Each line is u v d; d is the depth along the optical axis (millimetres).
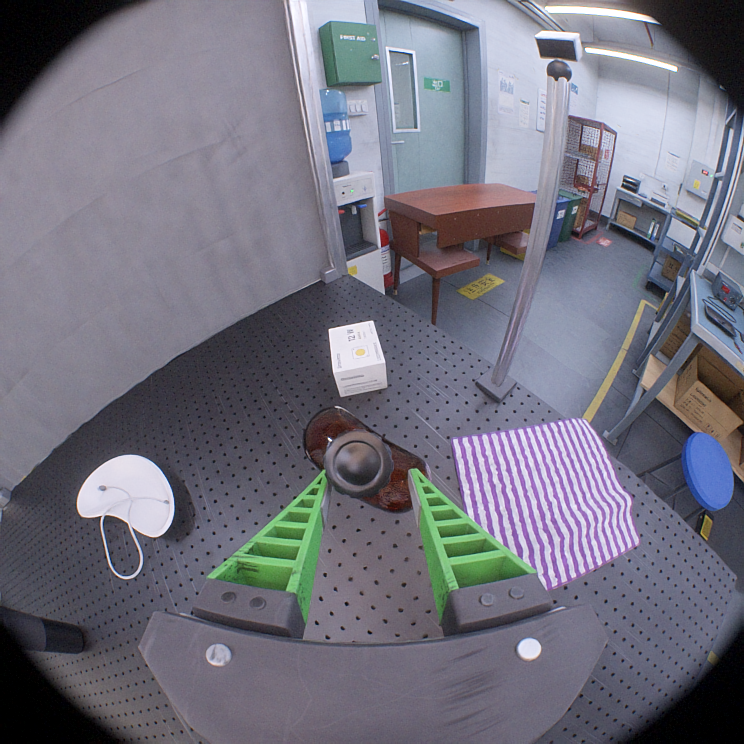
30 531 286
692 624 123
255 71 351
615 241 2783
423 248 1596
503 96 1460
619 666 142
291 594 61
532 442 410
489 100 1437
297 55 345
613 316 1703
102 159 279
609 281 2052
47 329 362
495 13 834
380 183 1495
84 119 195
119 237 403
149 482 404
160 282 528
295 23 278
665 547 235
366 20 708
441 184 1944
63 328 390
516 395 481
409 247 1523
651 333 1369
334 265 789
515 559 70
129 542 328
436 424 461
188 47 228
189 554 328
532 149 2054
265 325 698
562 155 200
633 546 257
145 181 378
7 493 326
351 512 375
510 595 56
